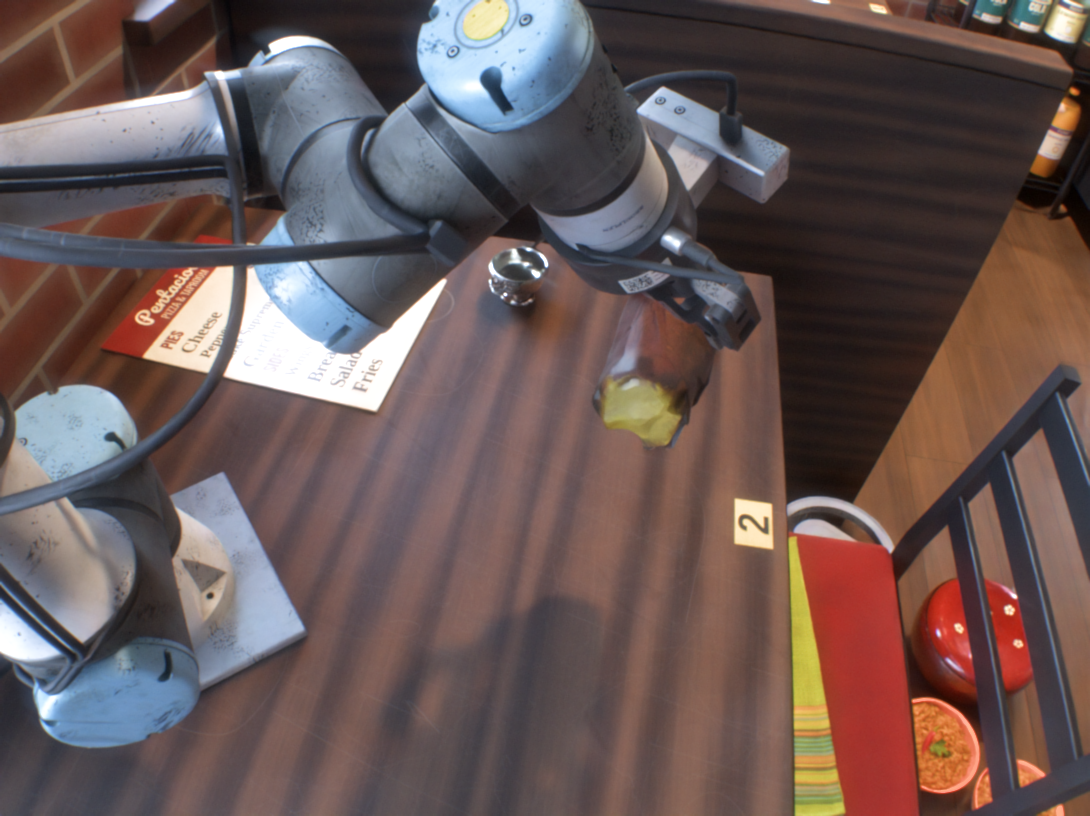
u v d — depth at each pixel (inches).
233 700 22.50
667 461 29.67
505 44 10.21
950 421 72.76
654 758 22.12
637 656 24.30
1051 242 95.98
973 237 43.68
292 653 23.67
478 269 36.85
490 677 23.58
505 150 11.23
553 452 29.67
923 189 42.12
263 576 24.85
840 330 50.45
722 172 17.00
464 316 34.57
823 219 44.72
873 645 36.50
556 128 11.20
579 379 32.33
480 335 33.80
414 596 25.30
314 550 26.22
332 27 40.63
